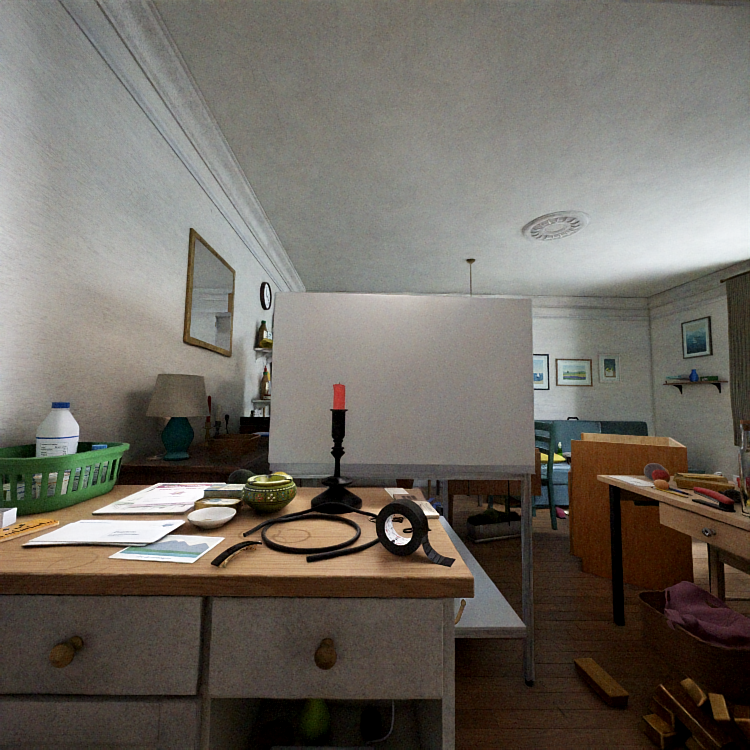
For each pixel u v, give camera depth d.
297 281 4.305
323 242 3.305
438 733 0.563
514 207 2.666
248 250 2.807
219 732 0.572
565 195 2.503
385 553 0.612
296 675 0.525
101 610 0.528
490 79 1.620
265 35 1.442
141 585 0.525
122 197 1.366
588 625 1.776
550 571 2.348
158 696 0.529
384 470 1.415
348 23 1.391
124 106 1.368
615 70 1.566
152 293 1.567
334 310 1.451
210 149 2.017
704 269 3.796
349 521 0.755
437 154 2.113
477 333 1.468
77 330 1.165
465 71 1.583
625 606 1.951
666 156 2.097
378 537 0.623
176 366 1.775
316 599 0.534
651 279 4.119
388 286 4.523
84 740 0.512
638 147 2.029
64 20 1.095
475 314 1.474
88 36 1.178
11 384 0.951
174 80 1.604
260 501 0.784
